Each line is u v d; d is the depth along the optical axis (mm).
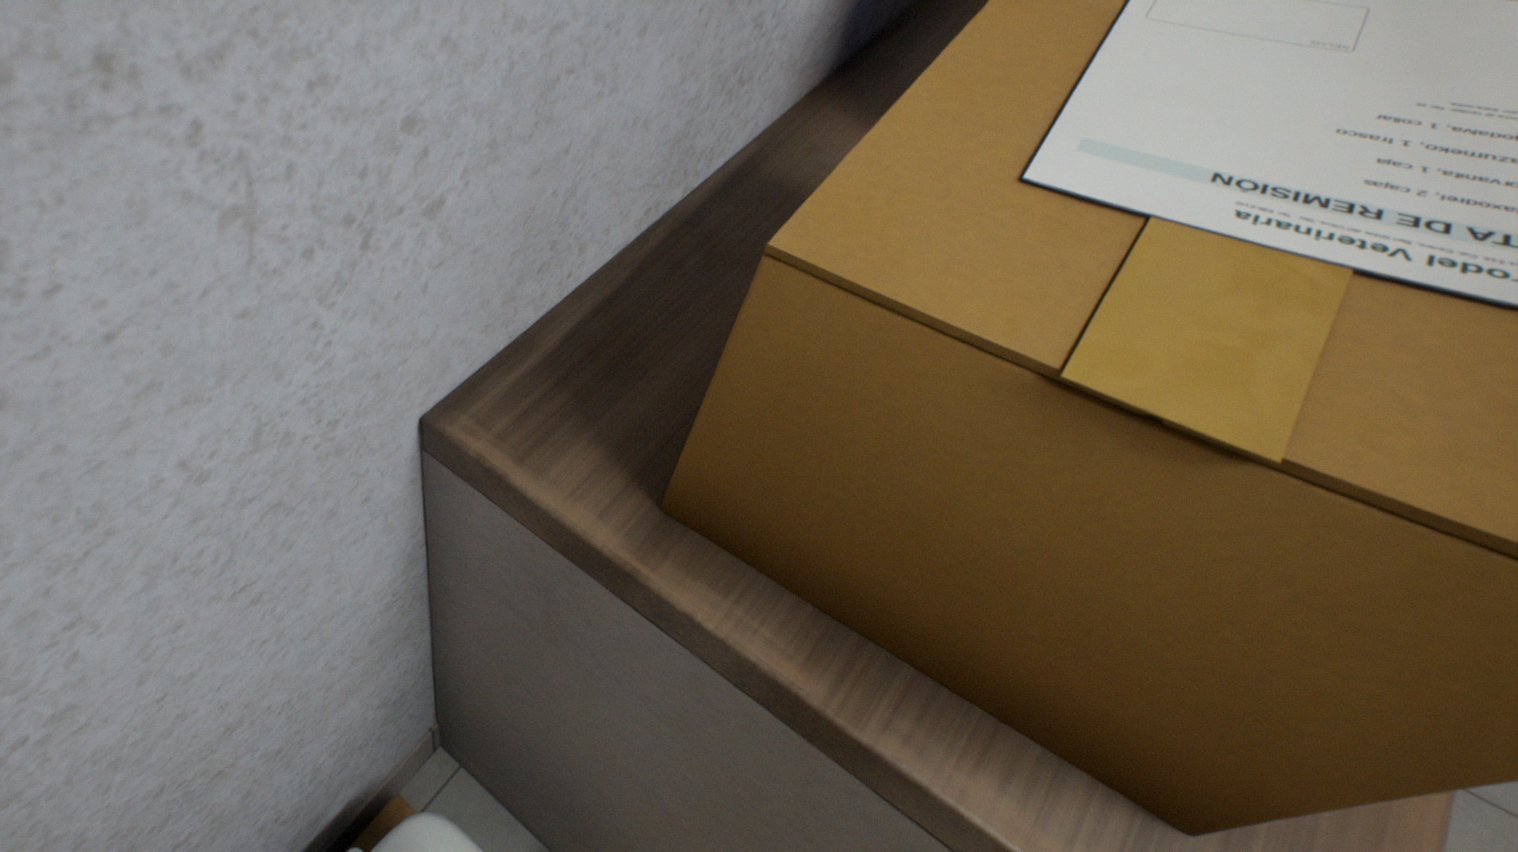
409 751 852
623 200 479
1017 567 282
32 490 259
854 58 650
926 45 660
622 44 380
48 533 274
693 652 382
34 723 329
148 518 309
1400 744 245
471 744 818
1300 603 233
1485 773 237
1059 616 284
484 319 428
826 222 269
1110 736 306
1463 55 314
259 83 238
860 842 384
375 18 257
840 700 341
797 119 600
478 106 322
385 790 847
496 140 344
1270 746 269
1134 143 290
